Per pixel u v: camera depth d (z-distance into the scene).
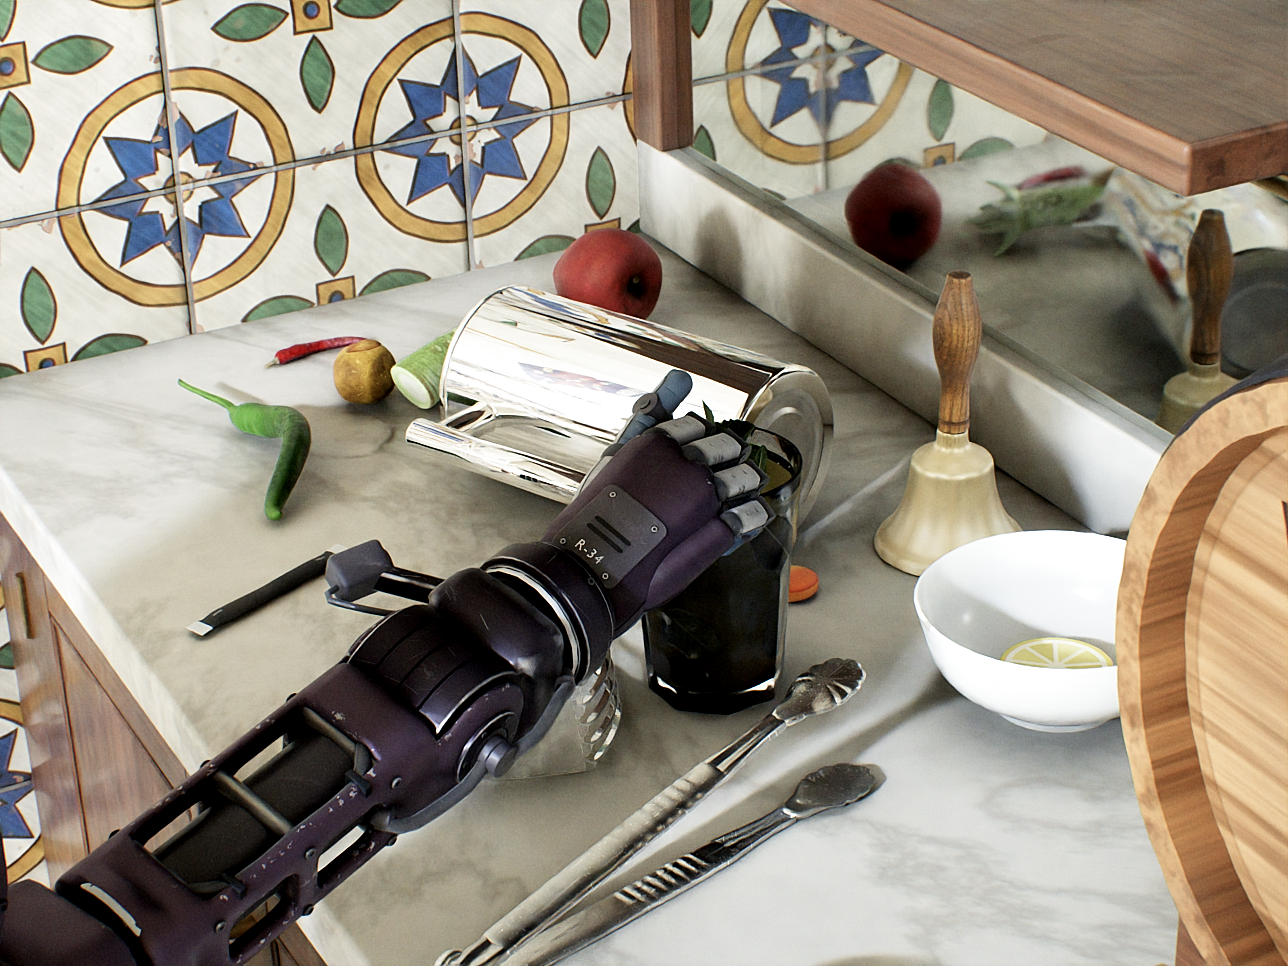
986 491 1.461
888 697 1.352
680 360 1.470
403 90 1.791
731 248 1.800
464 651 1.106
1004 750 1.306
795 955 1.166
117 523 1.545
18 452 1.632
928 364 1.611
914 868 1.221
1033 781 1.281
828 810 1.265
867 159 1.641
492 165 1.844
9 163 1.680
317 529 1.531
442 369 1.542
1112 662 1.358
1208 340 1.383
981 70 1.118
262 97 1.745
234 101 1.736
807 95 1.687
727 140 1.795
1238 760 0.843
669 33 1.823
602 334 1.503
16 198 1.691
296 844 1.038
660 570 1.177
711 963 1.163
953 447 1.457
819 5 1.222
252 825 1.048
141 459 1.618
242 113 1.742
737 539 1.233
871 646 1.397
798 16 1.674
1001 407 1.551
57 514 1.557
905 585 1.453
